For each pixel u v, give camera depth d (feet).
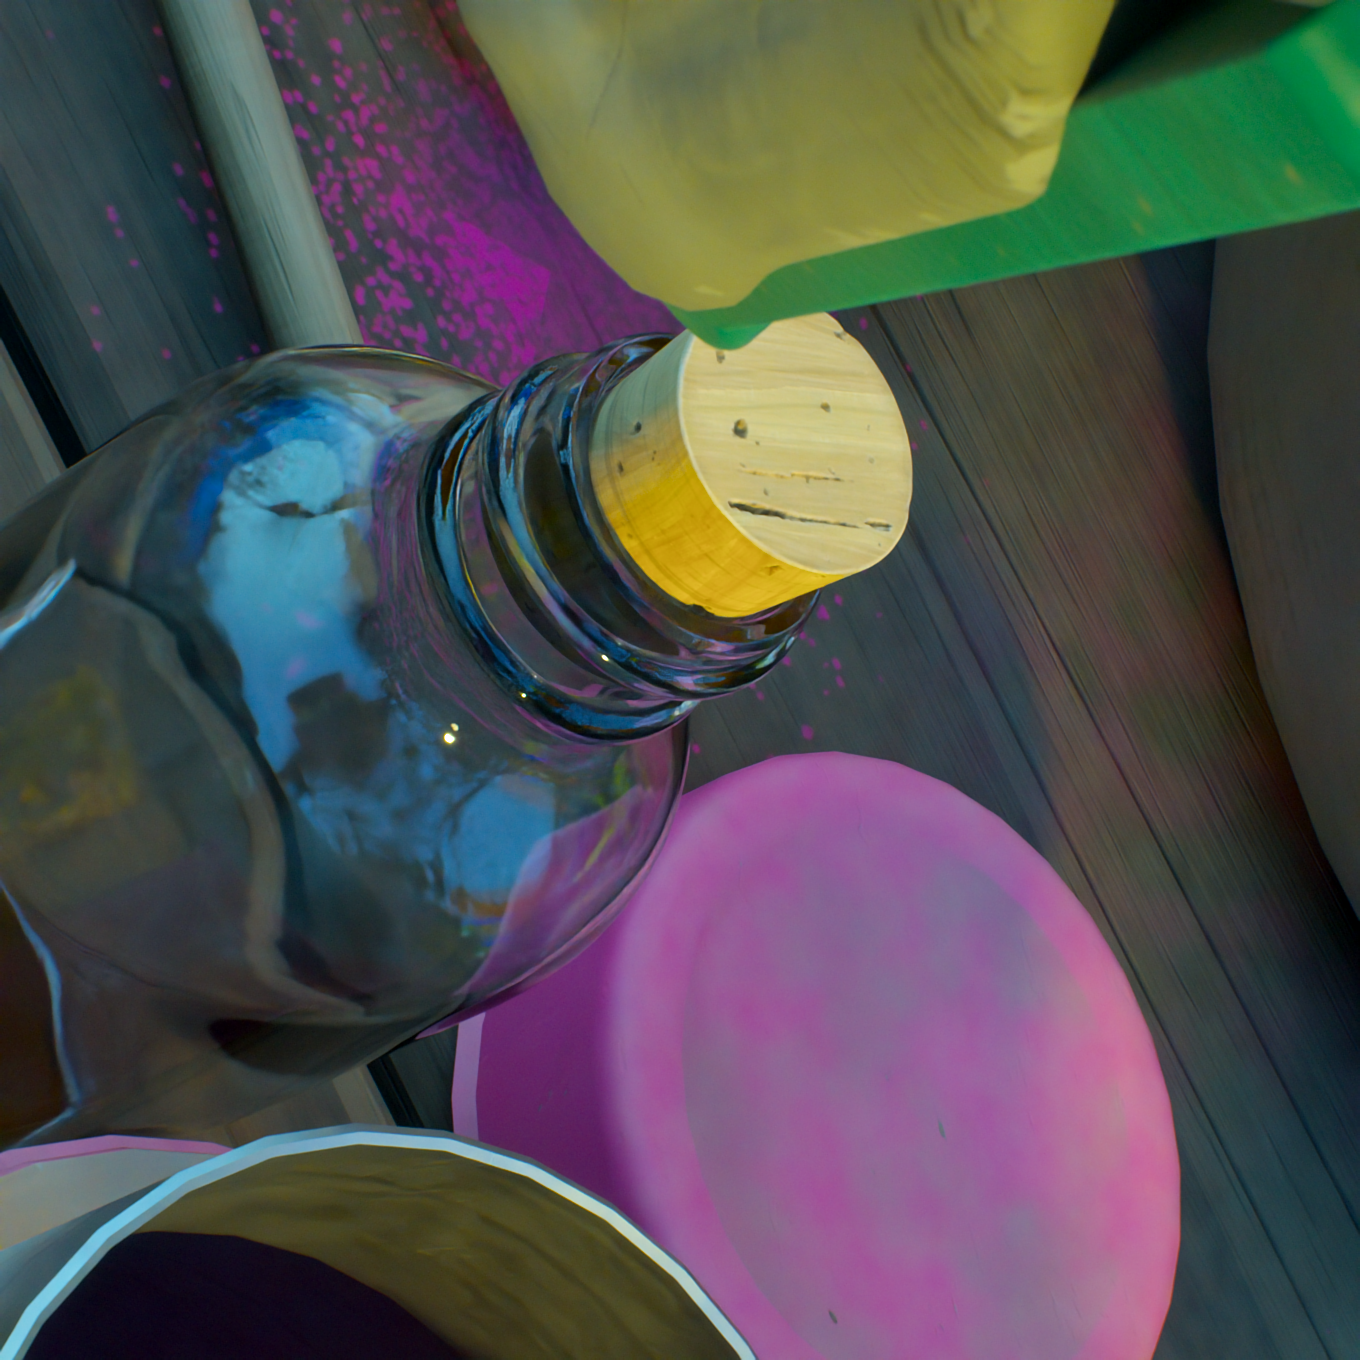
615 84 0.294
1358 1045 1.155
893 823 0.966
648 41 0.284
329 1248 0.633
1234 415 1.120
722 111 0.273
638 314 1.062
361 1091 0.911
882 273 0.278
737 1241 0.888
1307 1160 1.122
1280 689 1.103
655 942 0.899
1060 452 1.160
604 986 0.893
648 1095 0.882
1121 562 1.161
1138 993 1.100
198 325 0.959
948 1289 0.926
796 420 0.600
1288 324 1.097
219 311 0.965
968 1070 0.956
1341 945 1.166
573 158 0.308
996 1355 0.929
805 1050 0.923
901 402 1.121
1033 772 1.103
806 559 0.590
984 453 1.137
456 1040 0.934
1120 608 1.153
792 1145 0.910
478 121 1.047
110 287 0.945
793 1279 0.895
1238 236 1.141
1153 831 1.128
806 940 0.935
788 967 0.929
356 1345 0.687
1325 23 0.197
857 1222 0.915
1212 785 1.153
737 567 0.593
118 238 0.952
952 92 0.232
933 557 1.107
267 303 0.944
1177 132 0.216
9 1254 0.579
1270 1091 1.122
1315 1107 1.133
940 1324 0.921
